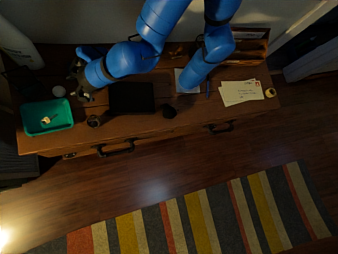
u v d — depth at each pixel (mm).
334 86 2494
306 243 1882
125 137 831
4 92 1100
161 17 364
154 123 848
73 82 789
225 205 1733
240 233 1715
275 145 2048
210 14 499
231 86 1011
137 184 1558
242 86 1032
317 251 1892
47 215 1349
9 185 1146
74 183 1433
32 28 722
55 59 789
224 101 980
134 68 432
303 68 2112
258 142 1994
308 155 2143
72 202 1404
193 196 1666
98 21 742
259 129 2035
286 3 926
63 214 1374
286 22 1072
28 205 1335
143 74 887
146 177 1590
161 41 408
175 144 1728
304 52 2347
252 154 1940
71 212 1389
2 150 1070
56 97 758
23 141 695
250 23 988
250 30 973
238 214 1750
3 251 1277
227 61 980
